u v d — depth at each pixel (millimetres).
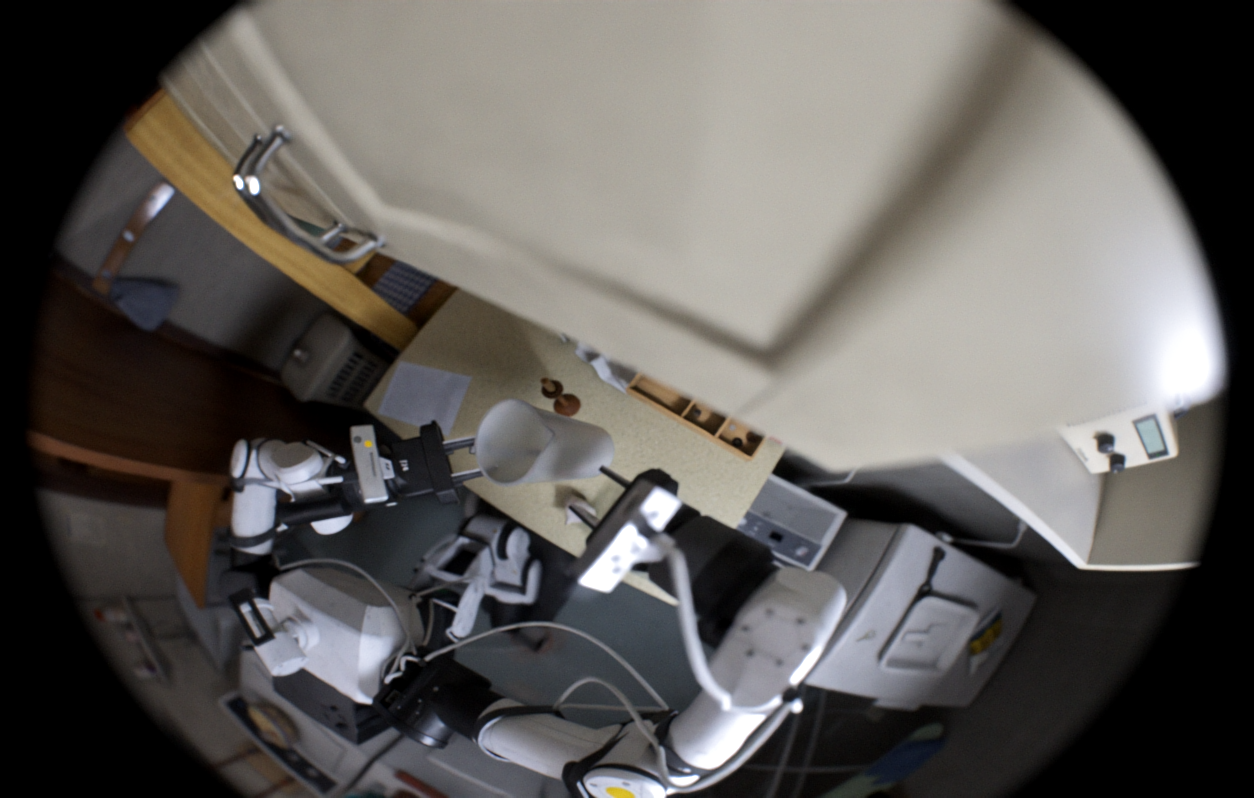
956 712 446
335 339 1185
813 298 83
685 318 128
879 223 51
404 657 309
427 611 495
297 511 284
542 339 814
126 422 228
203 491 640
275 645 196
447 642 606
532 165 75
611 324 157
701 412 658
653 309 131
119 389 233
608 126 54
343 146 98
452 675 302
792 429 158
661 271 104
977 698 423
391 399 788
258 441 405
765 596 203
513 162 77
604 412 756
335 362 1188
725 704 159
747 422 185
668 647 1333
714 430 670
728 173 55
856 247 60
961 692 454
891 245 50
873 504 1249
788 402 134
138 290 316
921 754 333
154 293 399
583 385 776
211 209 220
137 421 267
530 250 140
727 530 270
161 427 344
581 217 91
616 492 705
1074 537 126
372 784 342
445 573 730
